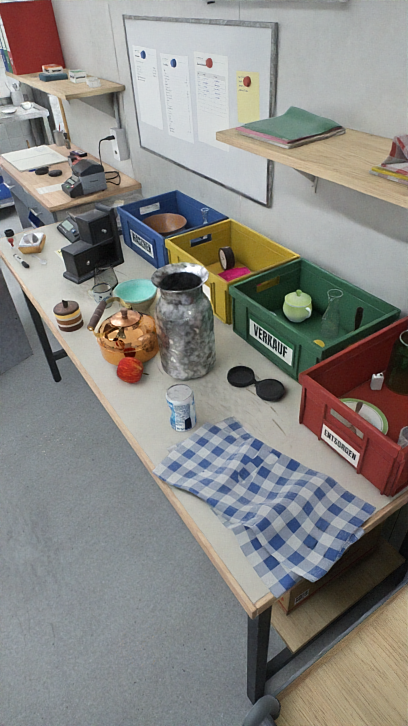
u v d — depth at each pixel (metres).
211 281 1.525
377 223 1.284
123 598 1.748
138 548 1.898
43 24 2.549
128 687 1.528
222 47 1.516
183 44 1.683
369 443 0.993
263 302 1.531
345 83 1.197
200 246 1.784
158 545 1.904
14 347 2.773
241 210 1.801
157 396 1.308
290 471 1.074
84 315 1.644
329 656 0.794
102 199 2.406
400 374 1.307
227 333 1.519
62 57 2.678
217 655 1.586
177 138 1.968
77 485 2.151
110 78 2.300
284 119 1.251
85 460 2.260
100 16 2.141
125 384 1.354
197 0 1.546
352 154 1.065
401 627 0.824
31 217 3.270
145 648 1.614
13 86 4.323
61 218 2.339
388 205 1.231
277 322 1.274
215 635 1.634
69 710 1.488
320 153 1.083
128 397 1.311
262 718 0.659
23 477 2.201
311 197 1.458
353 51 1.143
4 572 1.849
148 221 2.039
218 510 0.994
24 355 2.853
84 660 1.595
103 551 1.896
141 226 1.819
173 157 2.058
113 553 1.887
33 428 2.441
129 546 1.907
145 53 1.919
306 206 1.492
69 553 1.897
